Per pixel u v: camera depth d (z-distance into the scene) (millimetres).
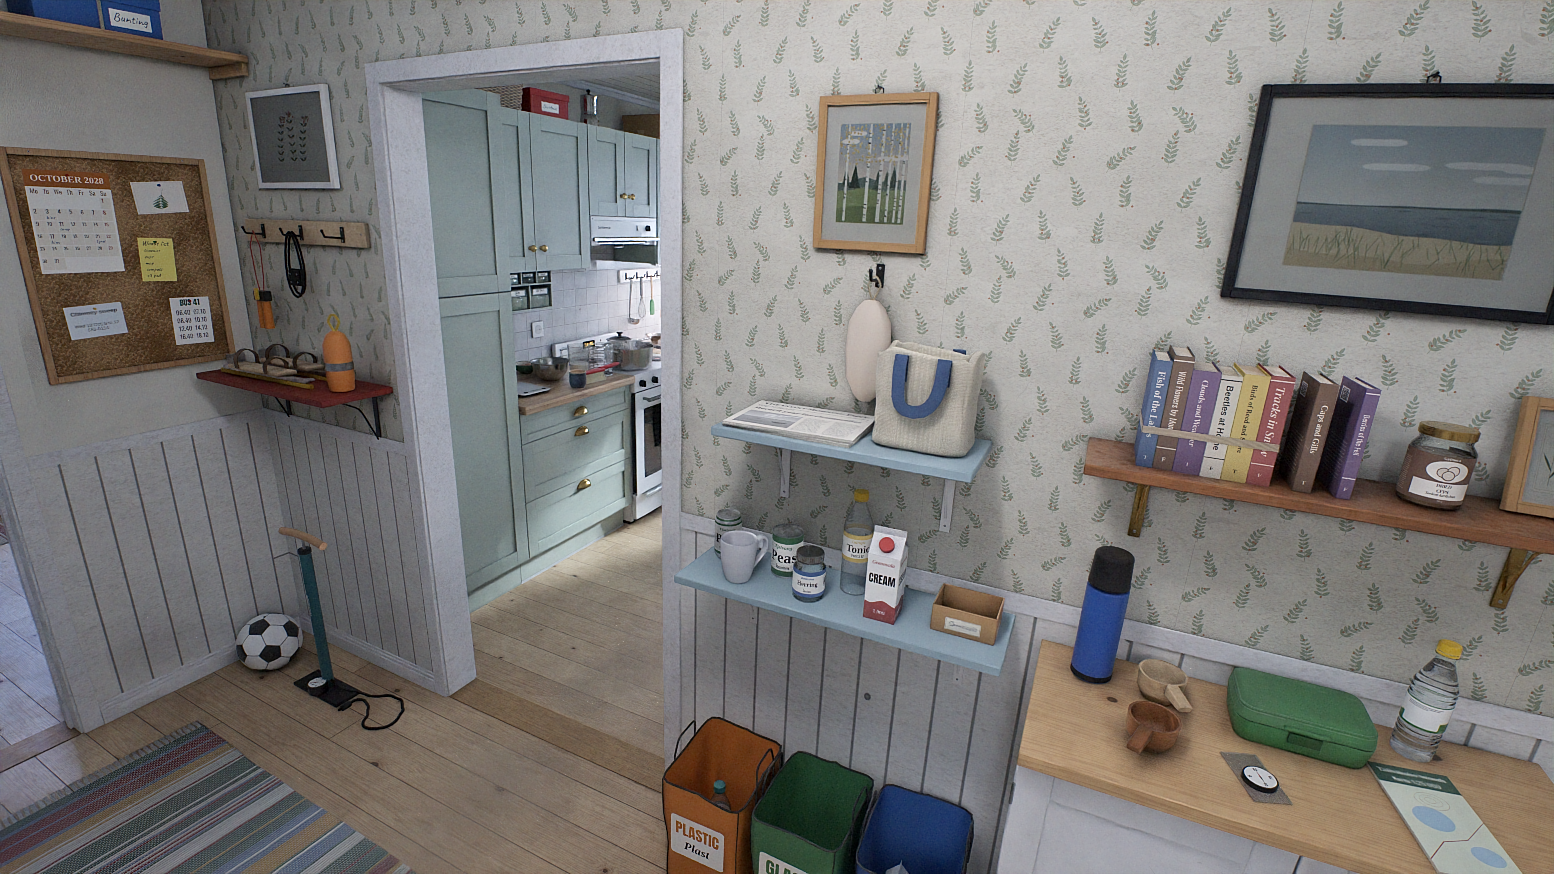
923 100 1313
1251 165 1115
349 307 2246
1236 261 1159
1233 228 1158
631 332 4641
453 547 2447
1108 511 1367
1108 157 1220
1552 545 928
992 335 1384
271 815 1977
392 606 2557
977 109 1294
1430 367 1089
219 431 2498
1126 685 1325
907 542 1441
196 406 2417
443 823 1997
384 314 2176
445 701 2508
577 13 1615
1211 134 1145
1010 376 1388
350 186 2105
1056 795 1157
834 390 1563
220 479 2526
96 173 2048
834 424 1448
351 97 2012
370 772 2166
